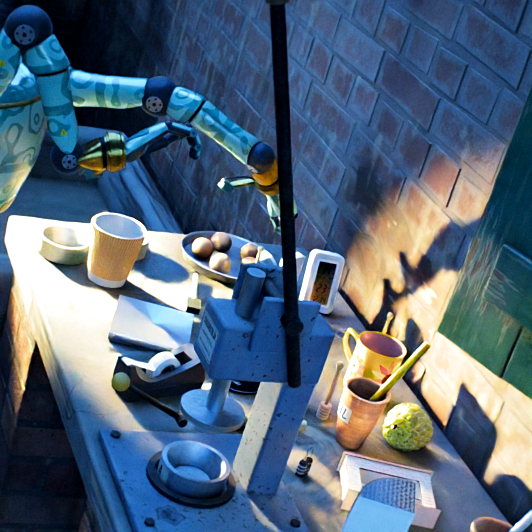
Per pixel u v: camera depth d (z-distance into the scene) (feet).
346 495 5.909
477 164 7.003
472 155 7.059
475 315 5.883
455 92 7.271
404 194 7.729
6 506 7.877
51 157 6.173
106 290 7.295
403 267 7.645
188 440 6.021
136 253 7.291
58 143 6.100
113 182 11.891
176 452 5.761
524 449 6.326
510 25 6.803
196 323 7.251
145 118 12.514
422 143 7.566
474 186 7.003
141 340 6.771
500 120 6.826
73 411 6.096
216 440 6.092
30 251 7.469
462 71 7.220
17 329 7.784
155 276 7.651
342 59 8.681
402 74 7.870
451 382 7.018
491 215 5.767
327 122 8.791
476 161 7.015
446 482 6.432
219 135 7.137
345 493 5.989
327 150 8.746
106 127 13.750
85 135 12.174
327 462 6.292
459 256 7.093
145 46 12.766
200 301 7.427
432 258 7.357
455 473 6.539
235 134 7.141
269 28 9.891
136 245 7.227
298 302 5.215
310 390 5.542
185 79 11.575
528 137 5.572
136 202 11.184
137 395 5.926
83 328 6.818
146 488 5.565
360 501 5.377
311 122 9.040
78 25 15.276
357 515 5.408
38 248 7.470
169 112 7.097
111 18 14.042
